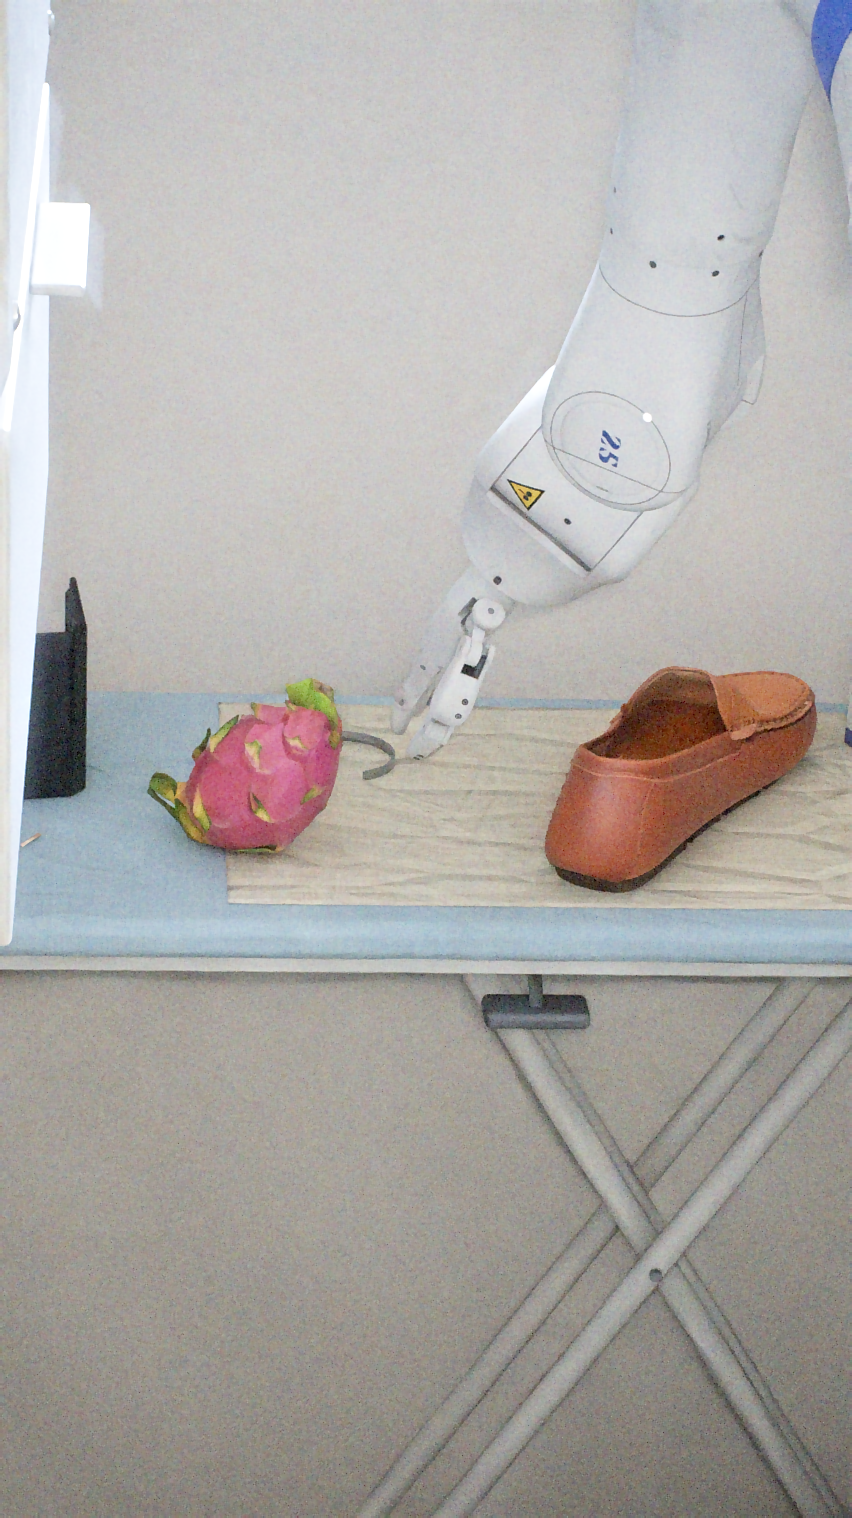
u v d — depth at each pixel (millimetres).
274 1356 2385
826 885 1910
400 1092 2303
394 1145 2320
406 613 2156
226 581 2137
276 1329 2375
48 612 2137
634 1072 2310
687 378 1589
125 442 2094
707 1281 2386
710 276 1559
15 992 2248
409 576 2145
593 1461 2443
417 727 2086
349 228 2047
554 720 2106
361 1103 2304
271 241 2047
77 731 1957
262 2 1987
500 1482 2445
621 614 2167
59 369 2071
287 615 2150
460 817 1969
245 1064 2285
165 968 1847
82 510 2110
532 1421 2115
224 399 2087
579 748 1885
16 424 864
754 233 1549
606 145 2038
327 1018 2274
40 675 1931
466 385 2095
